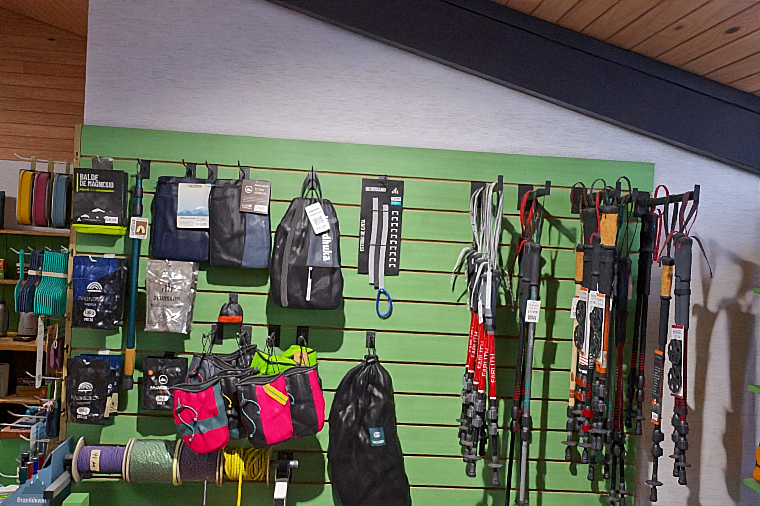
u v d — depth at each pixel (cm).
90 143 237.5
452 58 241.5
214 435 215.2
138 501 241.5
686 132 248.0
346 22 238.6
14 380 588.1
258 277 242.5
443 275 247.1
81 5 471.0
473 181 247.6
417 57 246.6
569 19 236.4
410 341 246.9
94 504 240.5
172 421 241.7
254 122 243.1
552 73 244.1
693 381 256.6
